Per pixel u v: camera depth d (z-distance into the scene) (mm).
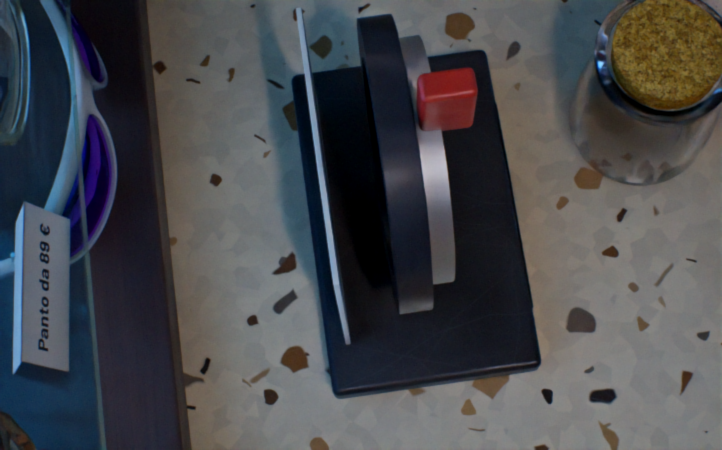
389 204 420
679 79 477
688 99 476
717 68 478
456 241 535
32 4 555
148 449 501
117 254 523
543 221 553
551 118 566
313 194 542
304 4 583
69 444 502
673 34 483
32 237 401
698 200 554
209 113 570
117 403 507
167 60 577
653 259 548
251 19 582
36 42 550
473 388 534
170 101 571
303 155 547
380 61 429
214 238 554
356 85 555
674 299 543
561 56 574
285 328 542
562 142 563
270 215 556
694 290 543
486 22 579
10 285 521
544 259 548
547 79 571
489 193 540
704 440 526
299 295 546
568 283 545
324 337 541
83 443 502
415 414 531
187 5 584
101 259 523
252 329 542
